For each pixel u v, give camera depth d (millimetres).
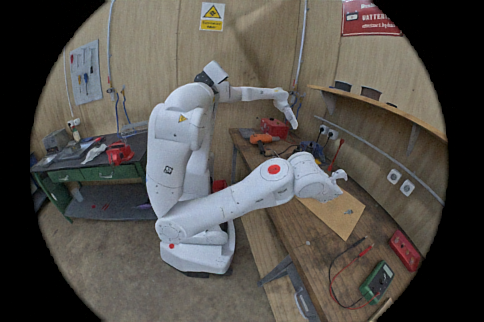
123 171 806
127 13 555
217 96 507
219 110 1354
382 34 329
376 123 575
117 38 667
